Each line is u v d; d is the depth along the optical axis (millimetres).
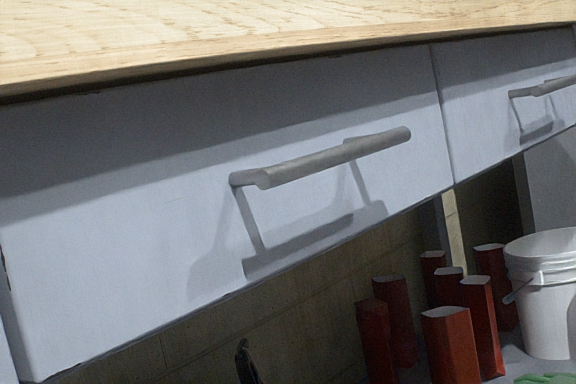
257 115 508
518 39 896
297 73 546
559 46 1021
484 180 2545
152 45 385
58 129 384
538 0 850
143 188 426
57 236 378
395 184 637
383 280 1885
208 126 471
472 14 696
